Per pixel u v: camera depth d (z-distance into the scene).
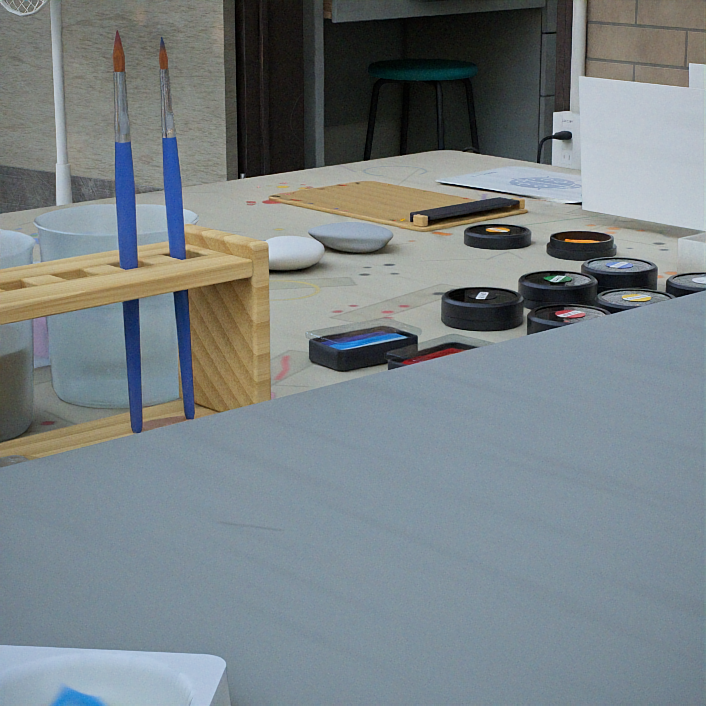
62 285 0.745
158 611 0.536
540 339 0.846
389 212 1.361
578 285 1.064
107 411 0.872
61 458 0.676
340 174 1.550
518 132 4.940
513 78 4.919
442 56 5.107
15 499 0.632
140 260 0.795
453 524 0.607
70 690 0.471
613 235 1.288
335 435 0.703
